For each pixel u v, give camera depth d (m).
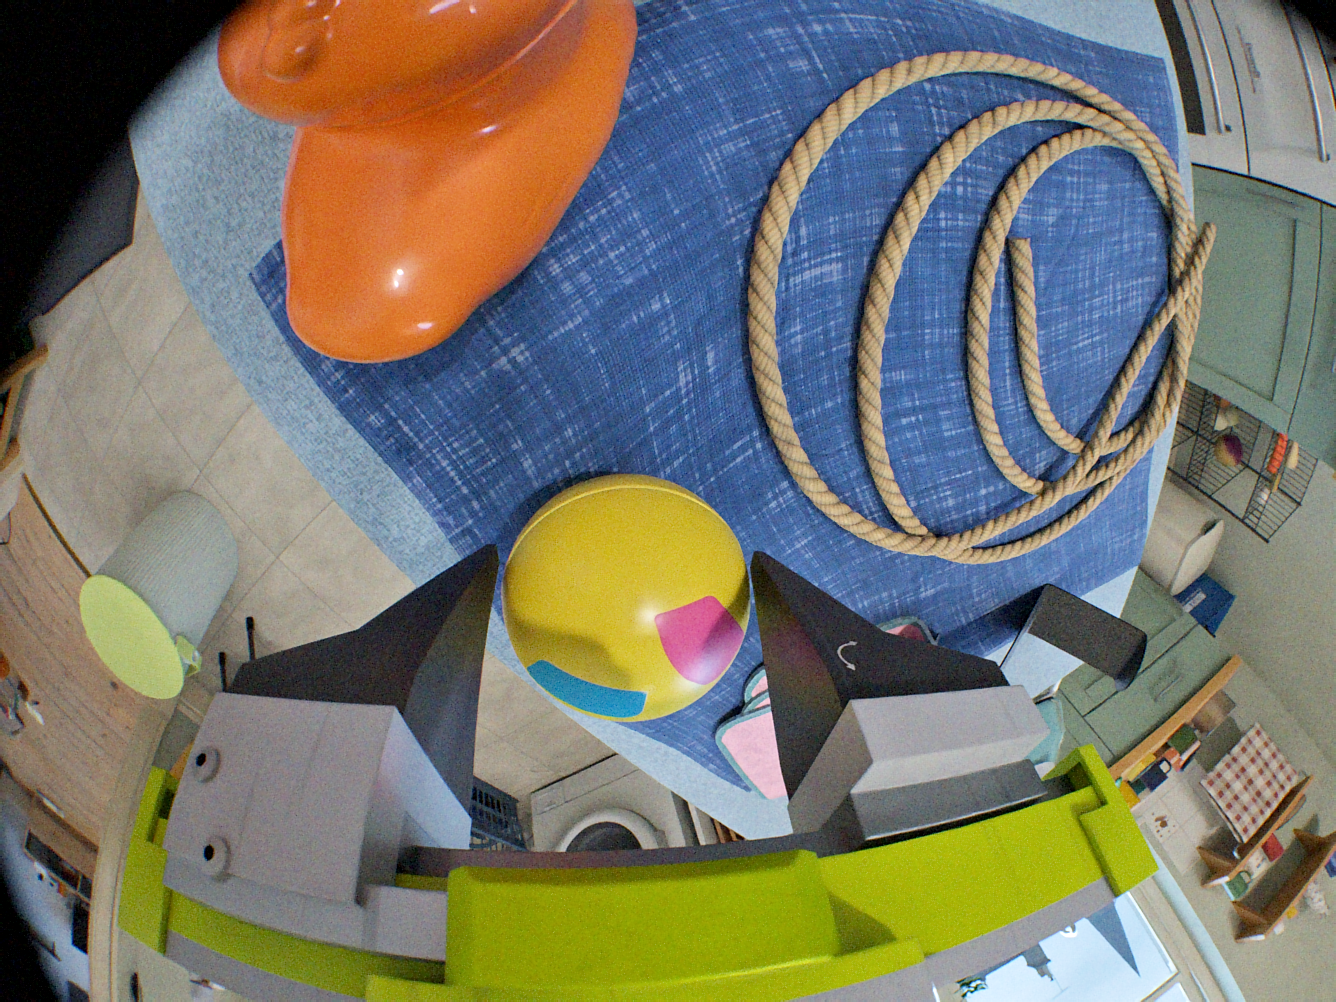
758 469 0.148
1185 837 1.256
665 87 0.065
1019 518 0.189
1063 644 0.270
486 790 1.524
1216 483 1.368
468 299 0.062
